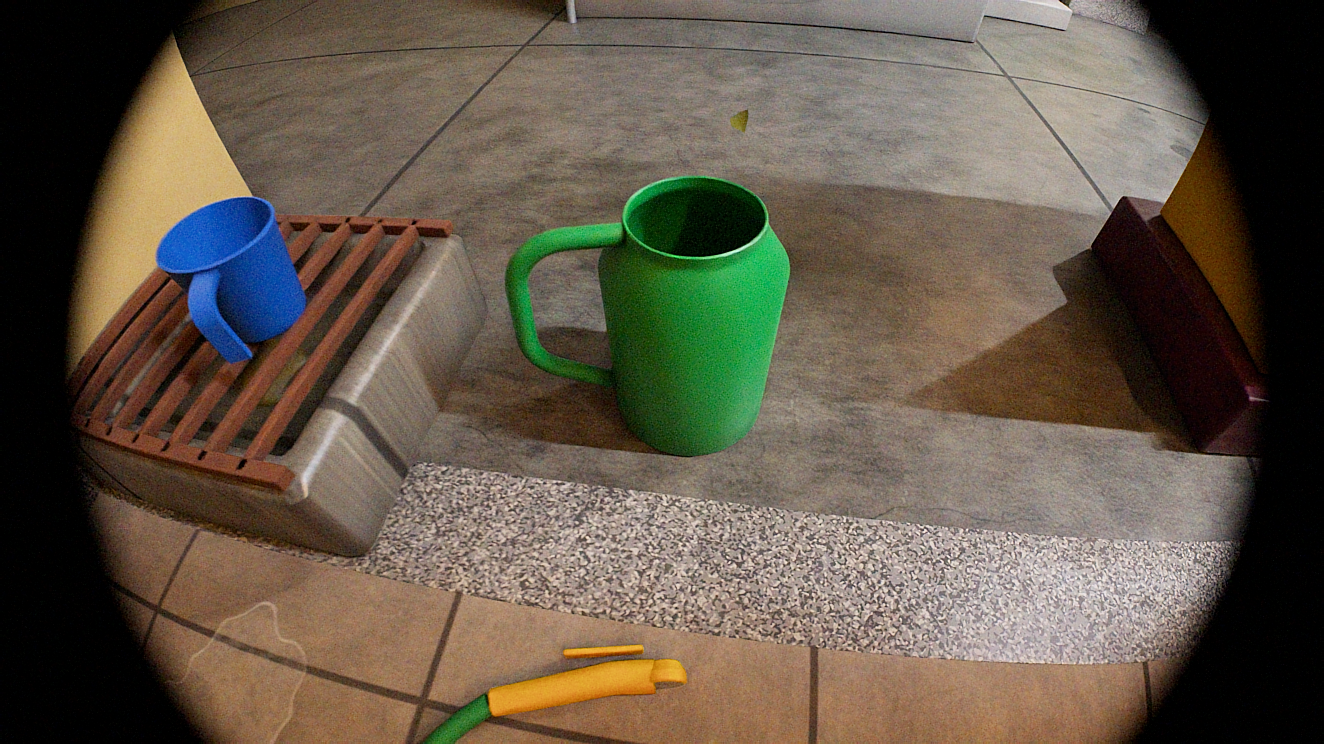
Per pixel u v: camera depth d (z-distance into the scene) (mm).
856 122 996
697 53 1251
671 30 1378
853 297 668
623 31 1379
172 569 438
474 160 916
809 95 1079
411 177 886
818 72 1168
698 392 434
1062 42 1442
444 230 548
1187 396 525
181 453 365
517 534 470
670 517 479
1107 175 889
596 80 1145
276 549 457
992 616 412
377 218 562
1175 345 552
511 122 1014
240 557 450
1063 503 476
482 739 363
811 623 417
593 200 821
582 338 628
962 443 524
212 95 1279
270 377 425
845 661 397
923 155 912
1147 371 581
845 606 424
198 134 589
